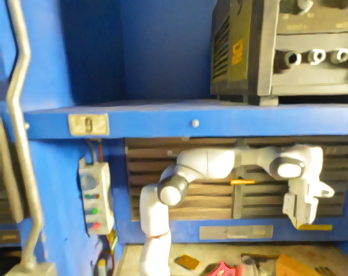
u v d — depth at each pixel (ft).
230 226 3.752
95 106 2.207
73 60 2.280
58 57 1.987
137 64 4.609
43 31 1.774
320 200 3.700
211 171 2.234
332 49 1.634
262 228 3.766
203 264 3.888
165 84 4.720
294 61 1.654
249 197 3.689
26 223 1.671
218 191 3.646
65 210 2.075
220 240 3.839
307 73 1.678
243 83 1.884
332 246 4.314
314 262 3.913
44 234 1.726
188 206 3.868
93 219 2.467
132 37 4.470
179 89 4.749
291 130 1.482
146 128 1.474
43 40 1.769
